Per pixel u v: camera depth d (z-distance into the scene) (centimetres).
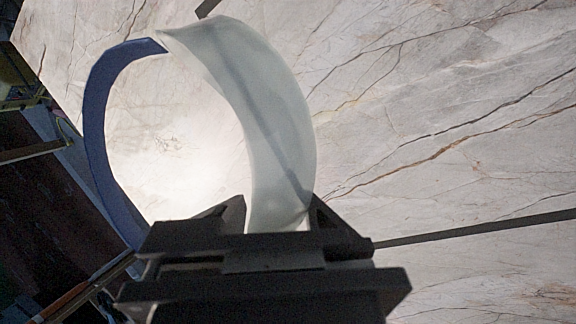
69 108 56.2
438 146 31.7
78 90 52.4
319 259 8.4
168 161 51.8
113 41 43.3
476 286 38.4
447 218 35.4
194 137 46.2
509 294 37.0
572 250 31.3
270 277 7.7
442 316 43.3
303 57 33.0
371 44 29.5
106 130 54.8
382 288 7.4
